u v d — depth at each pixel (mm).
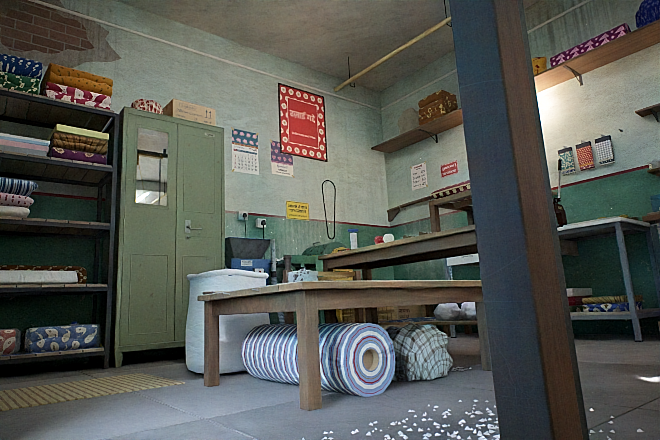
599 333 3831
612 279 3787
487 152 429
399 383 1918
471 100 448
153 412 1594
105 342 3166
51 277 3111
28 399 1983
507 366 396
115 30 4131
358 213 5567
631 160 3748
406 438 1118
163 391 2037
